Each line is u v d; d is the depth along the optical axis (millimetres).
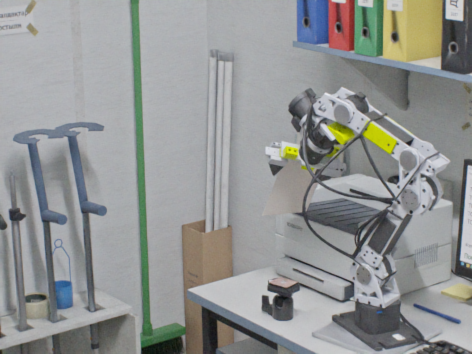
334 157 2583
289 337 2748
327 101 2639
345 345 2683
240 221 3931
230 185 3940
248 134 3809
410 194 2567
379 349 2636
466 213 2817
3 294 3634
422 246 2987
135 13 3643
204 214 4039
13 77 3502
